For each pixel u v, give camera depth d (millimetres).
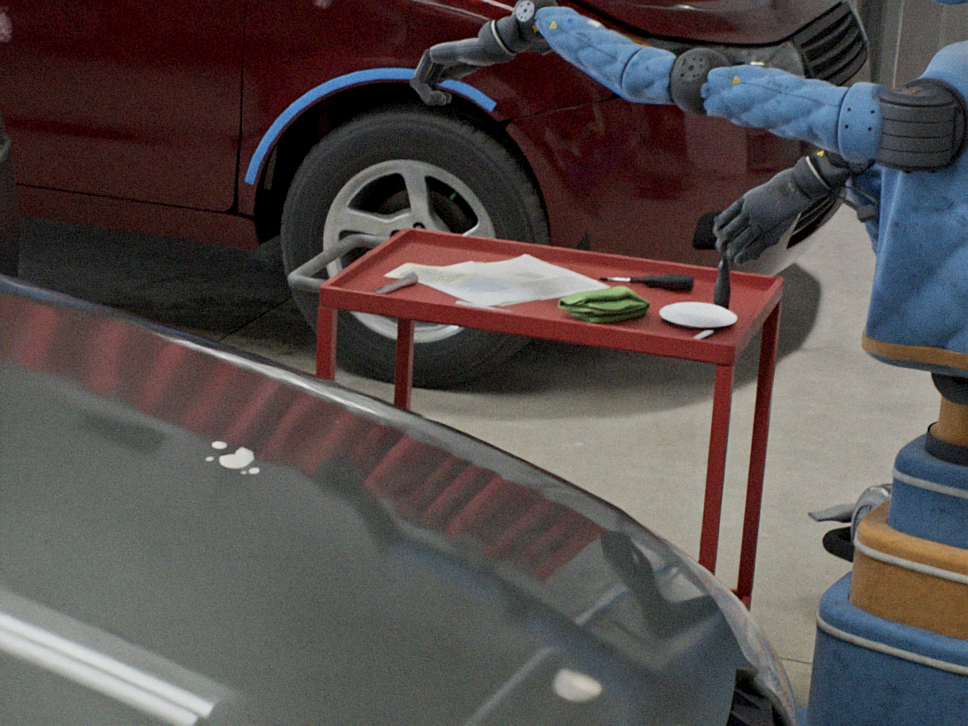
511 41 3397
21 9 5771
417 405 5631
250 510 2531
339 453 2771
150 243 6916
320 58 5556
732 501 5128
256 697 2160
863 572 3425
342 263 5757
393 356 5739
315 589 2386
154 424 2711
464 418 5559
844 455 5462
